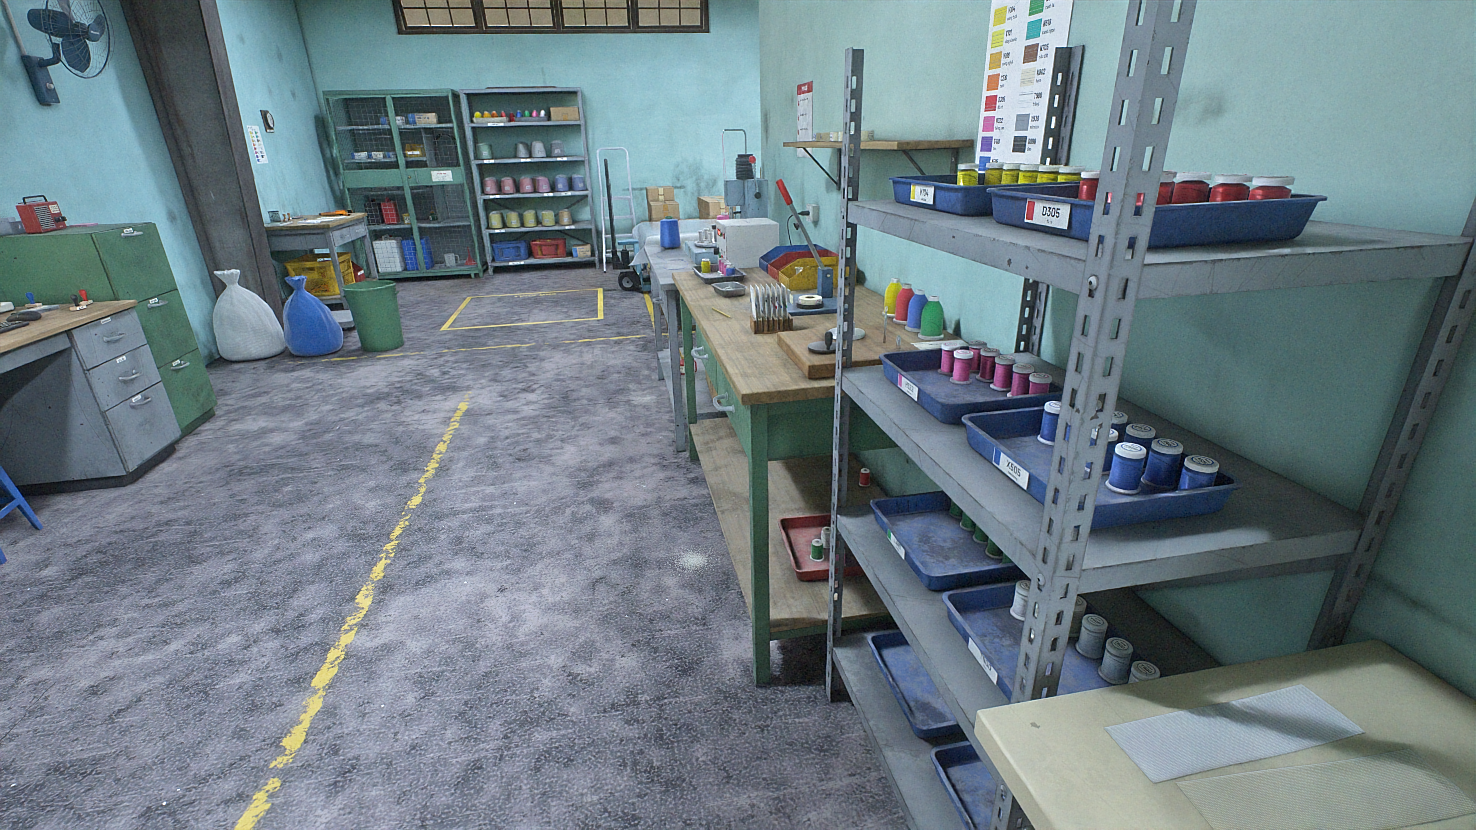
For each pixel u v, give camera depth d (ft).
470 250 24.303
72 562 8.097
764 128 12.178
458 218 25.391
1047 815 2.104
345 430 11.667
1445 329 2.379
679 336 16.641
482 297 21.575
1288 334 3.048
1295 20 2.884
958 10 5.478
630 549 8.019
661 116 25.554
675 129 25.814
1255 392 3.234
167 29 14.431
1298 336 3.004
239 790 5.136
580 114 23.695
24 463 9.510
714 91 25.570
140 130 14.102
